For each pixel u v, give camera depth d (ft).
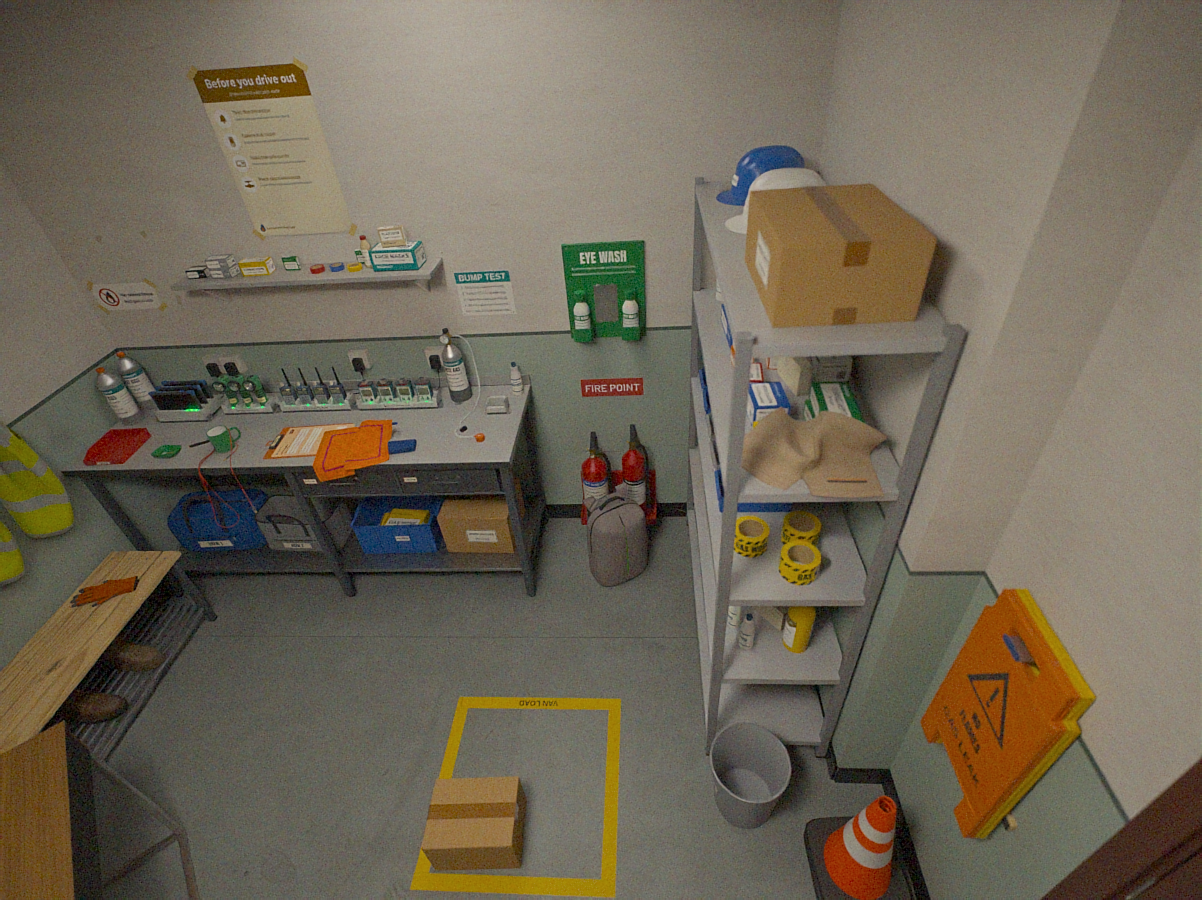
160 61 7.043
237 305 8.936
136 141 7.598
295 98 7.204
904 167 4.945
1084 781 3.848
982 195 3.806
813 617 6.414
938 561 4.908
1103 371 3.610
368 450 8.329
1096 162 3.066
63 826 5.122
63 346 8.630
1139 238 3.283
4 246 7.868
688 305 8.574
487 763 7.774
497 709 8.349
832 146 6.834
